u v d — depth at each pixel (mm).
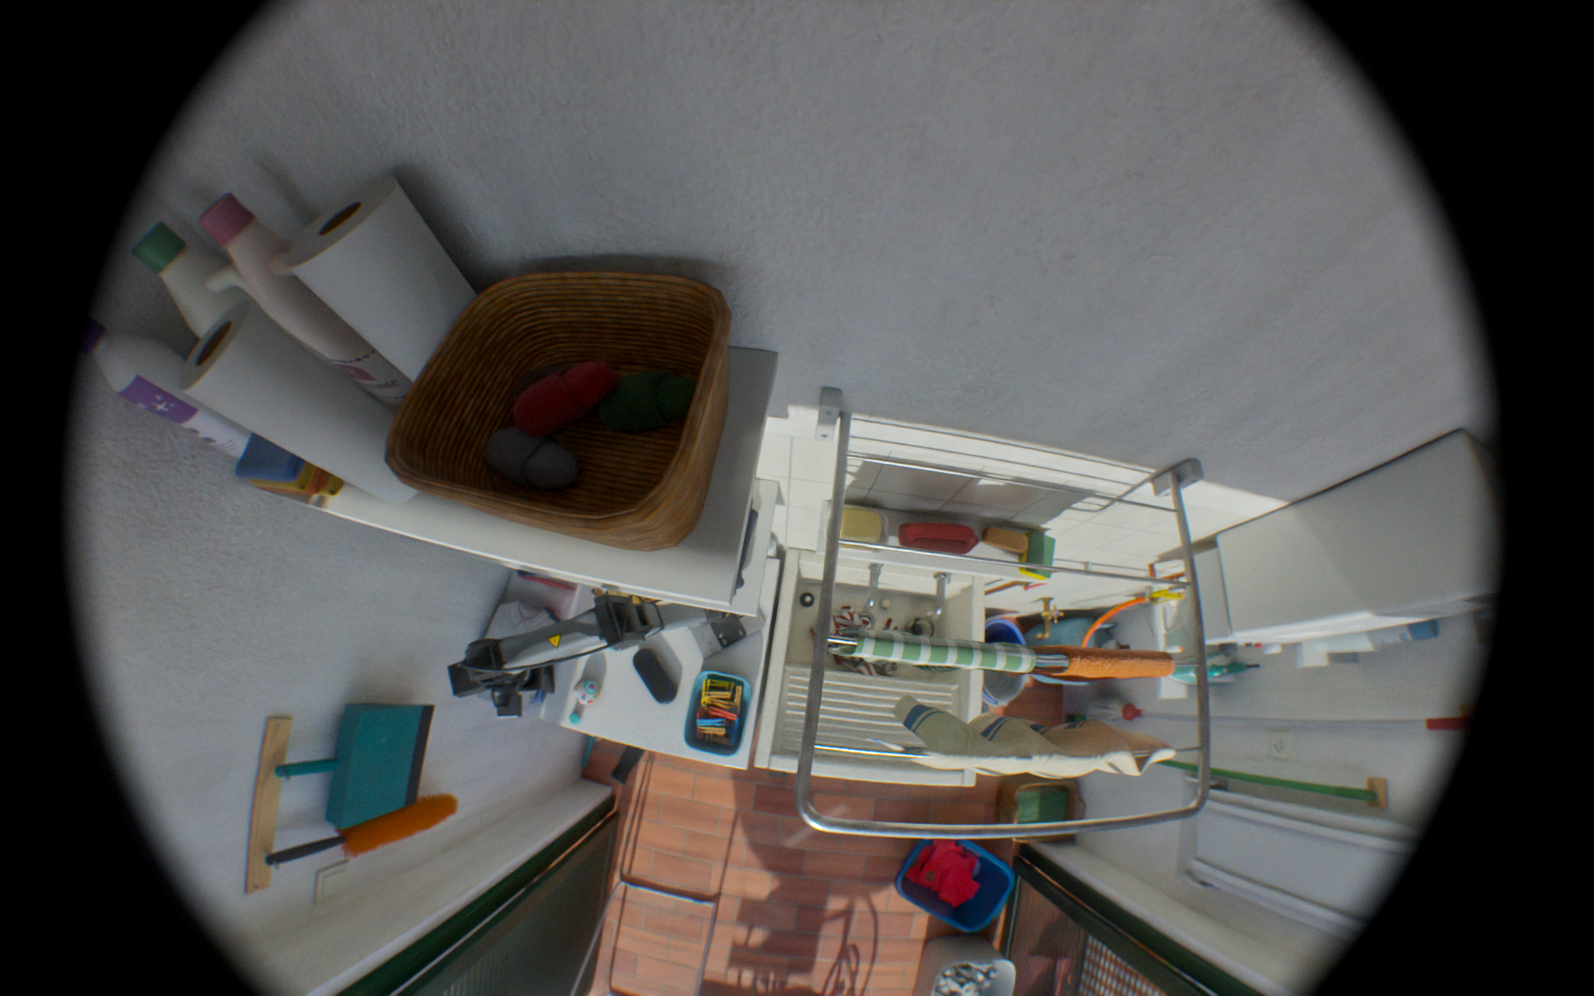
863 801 1603
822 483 727
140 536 224
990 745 352
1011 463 554
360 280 211
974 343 361
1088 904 978
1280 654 754
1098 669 367
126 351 164
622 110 205
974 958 1135
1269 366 270
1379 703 444
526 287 314
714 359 268
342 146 196
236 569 363
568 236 304
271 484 303
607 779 1619
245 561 378
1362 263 147
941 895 1372
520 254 323
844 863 1493
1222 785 805
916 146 210
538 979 808
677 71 181
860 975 1271
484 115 198
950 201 240
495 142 219
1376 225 121
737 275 334
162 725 225
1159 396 358
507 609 1010
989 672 1677
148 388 194
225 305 233
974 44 146
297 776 426
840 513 431
